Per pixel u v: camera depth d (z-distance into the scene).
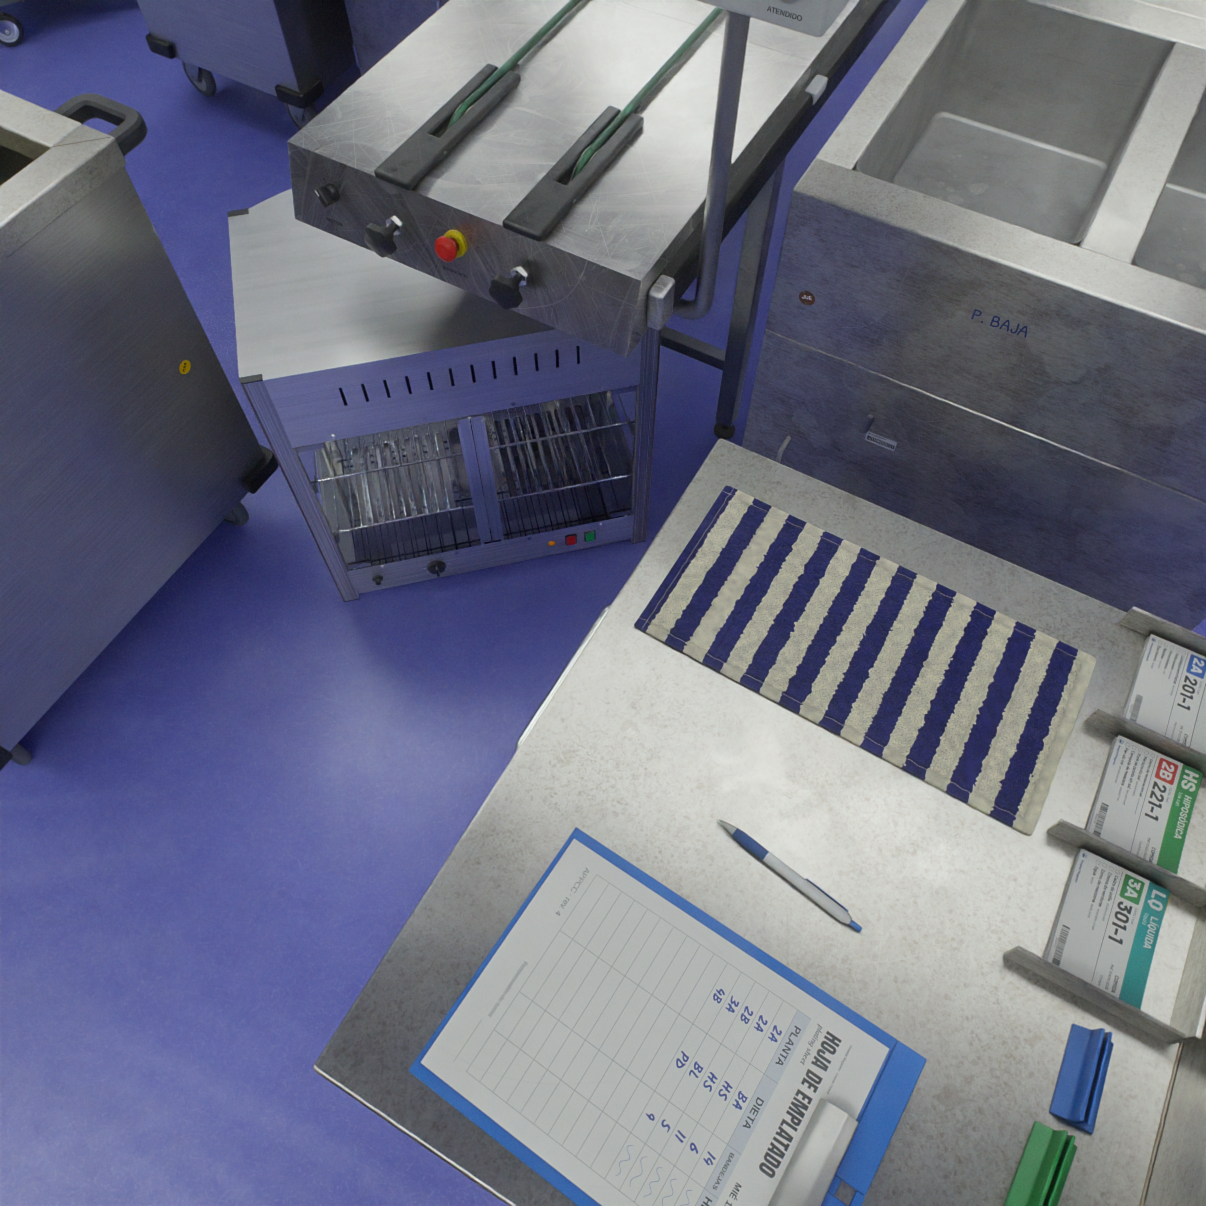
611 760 0.867
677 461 2.163
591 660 0.917
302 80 2.502
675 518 0.998
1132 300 1.152
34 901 1.689
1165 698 0.883
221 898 1.690
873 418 1.498
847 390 1.484
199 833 1.747
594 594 1.993
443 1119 0.726
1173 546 1.396
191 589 2.003
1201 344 1.139
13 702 1.611
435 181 1.265
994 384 1.335
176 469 1.712
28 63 2.927
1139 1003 0.753
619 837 0.832
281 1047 1.571
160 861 1.723
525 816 0.842
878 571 0.960
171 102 2.827
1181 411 1.220
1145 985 0.760
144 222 1.423
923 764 0.860
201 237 2.537
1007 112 1.617
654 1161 0.709
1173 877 0.784
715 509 0.998
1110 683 0.903
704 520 0.991
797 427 1.606
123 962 1.638
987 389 1.347
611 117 1.311
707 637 0.923
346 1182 1.477
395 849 1.731
